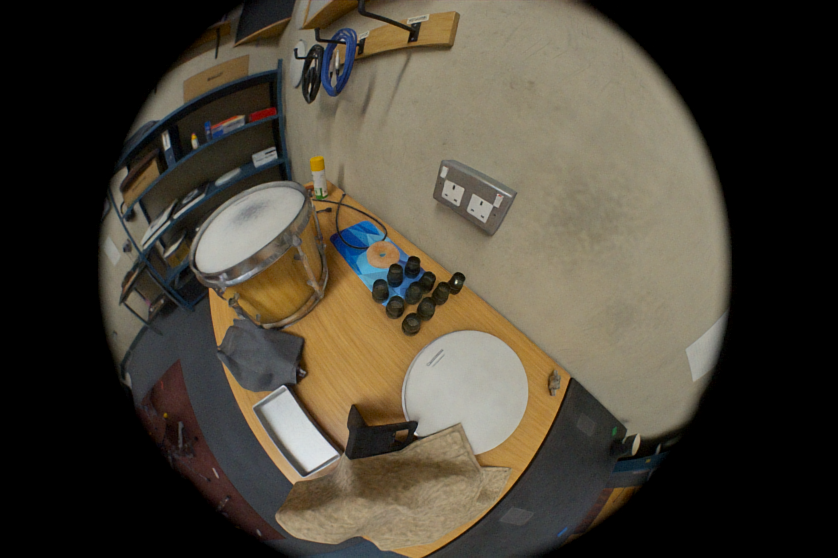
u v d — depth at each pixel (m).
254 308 0.241
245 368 0.212
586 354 0.279
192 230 0.847
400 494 0.097
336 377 0.277
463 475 0.144
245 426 0.528
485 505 0.108
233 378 0.205
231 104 0.529
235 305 0.188
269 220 0.241
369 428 0.167
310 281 0.323
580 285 0.251
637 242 0.136
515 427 0.225
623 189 0.128
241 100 0.579
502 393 0.273
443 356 0.315
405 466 0.166
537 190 0.242
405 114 0.325
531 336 0.395
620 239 0.162
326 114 0.510
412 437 0.209
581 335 0.280
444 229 0.441
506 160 0.253
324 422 0.217
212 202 0.939
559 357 0.347
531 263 0.317
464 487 0.125
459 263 0.464
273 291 0.247
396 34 0.167
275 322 0.290
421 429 0.224
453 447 0.201
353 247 0.473
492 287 0.422
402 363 0.317
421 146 0.353
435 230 0.465
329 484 0.112
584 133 0.134
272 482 0.307
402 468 0.161
